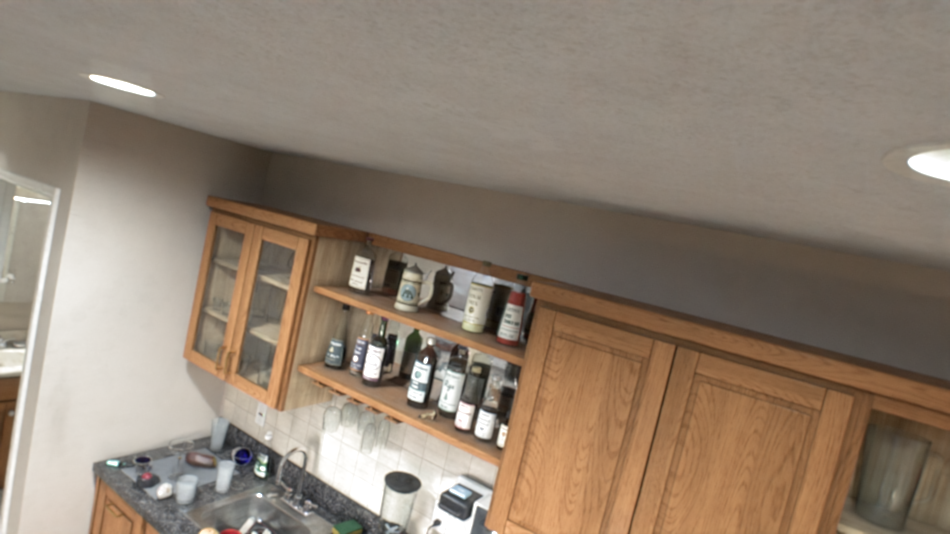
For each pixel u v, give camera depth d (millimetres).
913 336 1395
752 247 1613
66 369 2163
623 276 1809
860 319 1460
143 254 2336
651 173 960
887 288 1433
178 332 2557
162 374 2531
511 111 732
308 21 538
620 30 398
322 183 2577
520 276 1850
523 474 1599
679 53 414
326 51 635
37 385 2103
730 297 1635
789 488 1247
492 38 474
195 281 2577
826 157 601
